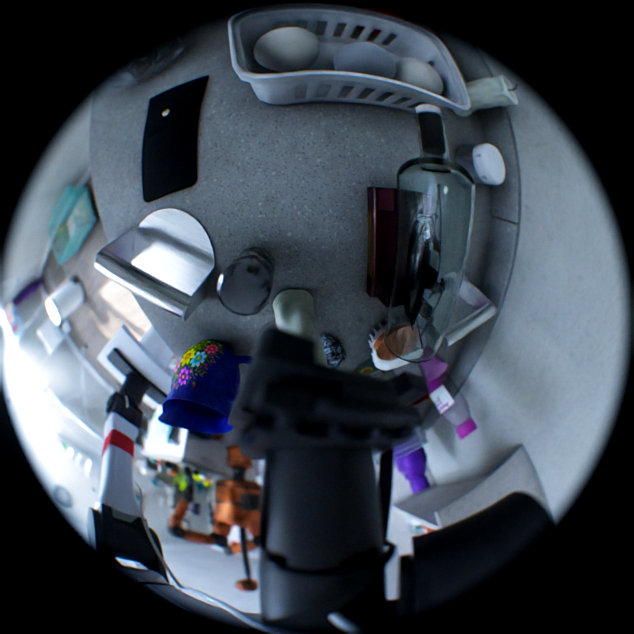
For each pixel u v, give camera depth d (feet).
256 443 0.196
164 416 0.544
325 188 0.539
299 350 0.202
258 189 0.507
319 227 0.621
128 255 0.471
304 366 0.183
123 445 0.418
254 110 0.316
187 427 0.593
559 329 0.333
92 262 2.257
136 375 0.869
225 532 1.653
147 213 0.436
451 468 1.412
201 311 0.731
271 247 0.637
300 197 0.548
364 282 0.780
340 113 0.360
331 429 0.181
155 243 0.510
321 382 0.208
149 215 0.439
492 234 0.667
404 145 0.440
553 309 0.370
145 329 3.807
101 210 0.322
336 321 0.878
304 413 0.167
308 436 0.173
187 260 0.587
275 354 0.176
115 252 0.375
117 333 0.702
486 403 0.991
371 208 0.567
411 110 0.308
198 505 6.303
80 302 2.436
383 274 0.704
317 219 0.603
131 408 0.691
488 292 0.850
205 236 0.555
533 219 0.355
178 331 0.765
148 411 6.325
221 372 0.642
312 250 0.669
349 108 0.346
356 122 0.386
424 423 2.140
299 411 0.166
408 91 0.177
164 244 0.525
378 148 0.454
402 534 1.178
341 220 0.615
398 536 1.169
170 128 0.248
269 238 0.616
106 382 4.783
